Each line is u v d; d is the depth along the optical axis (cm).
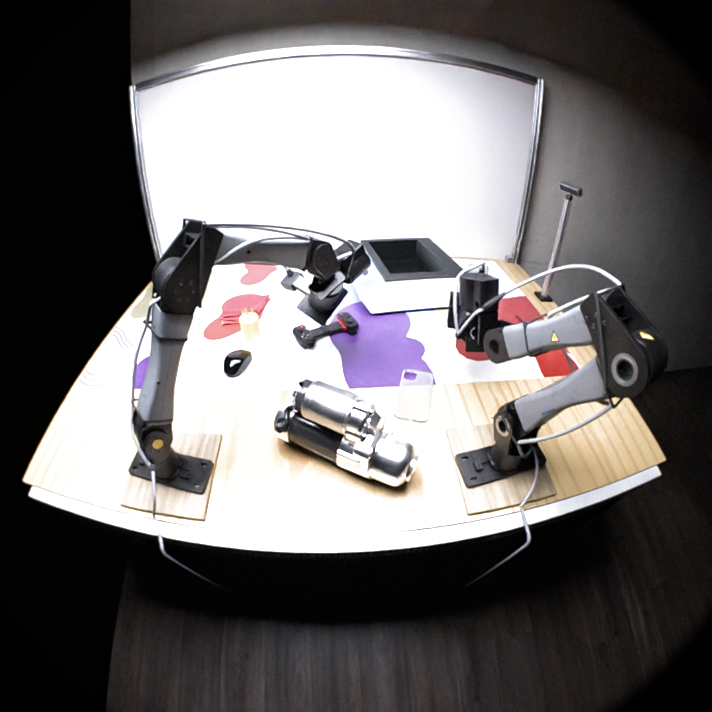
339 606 101.1
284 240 49.3
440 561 116.0
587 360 82.9
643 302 157.3
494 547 118.5
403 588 107.2
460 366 80.7
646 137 91.2
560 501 50.5
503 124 97.4
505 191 116.2
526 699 59.1
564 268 44.6
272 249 47.9
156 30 63.4
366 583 109.4
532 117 93.7
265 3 65.3
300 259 52.9
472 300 54.6
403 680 74.7
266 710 61.7
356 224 125.2
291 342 87.6
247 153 102.7
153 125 87.8
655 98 75.5
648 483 52.1
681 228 120.6
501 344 49.2
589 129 95.9
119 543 73.7
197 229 42.9
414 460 52.0
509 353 47.4
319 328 89.6
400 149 105.9
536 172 113.1
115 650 66.0
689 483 119.6
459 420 67.5
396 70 85.1
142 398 44.9
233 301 100.7
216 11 64.1
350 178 112.9
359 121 98.3
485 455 58.1
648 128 87.6
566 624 82.0
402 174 112.5
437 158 108.2
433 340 88.9
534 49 75.8
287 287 72.1
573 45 70.2
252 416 67.8
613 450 57.6
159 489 50.8
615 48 64.9
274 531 48.2
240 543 46.0
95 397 68.6
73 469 50.9
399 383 76.1
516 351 45.7
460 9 68.2
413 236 129.5
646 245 131.3
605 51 67.7
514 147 103.4
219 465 57.7
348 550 46.4
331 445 54.4
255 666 76.9
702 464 127.0
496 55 80.6
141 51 68.0
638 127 88.9
